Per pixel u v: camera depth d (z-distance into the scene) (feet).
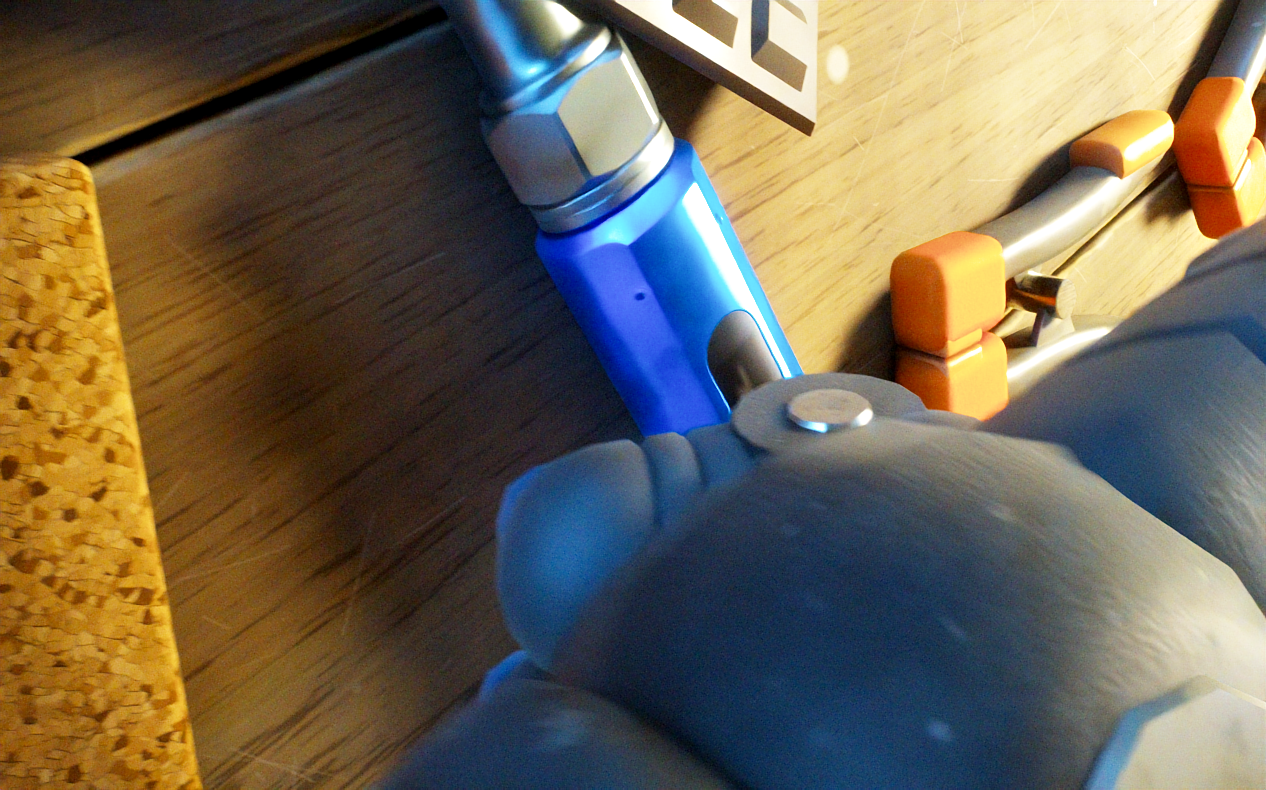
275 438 0.773
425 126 0.824
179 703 0.659
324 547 0.806
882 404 0.373
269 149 0.749
